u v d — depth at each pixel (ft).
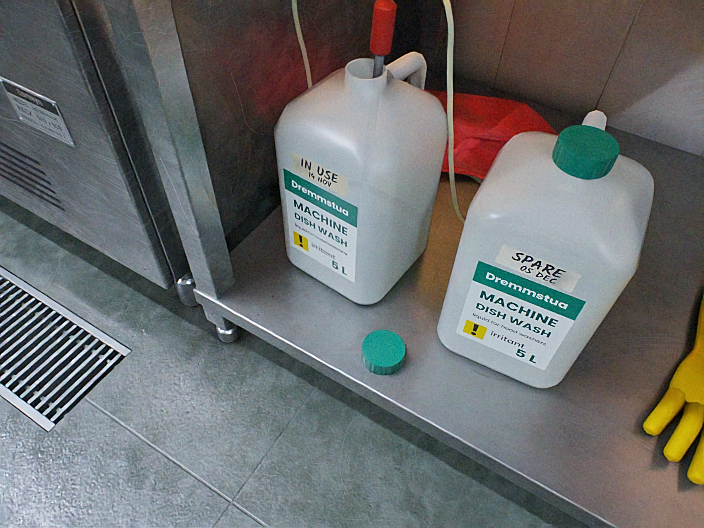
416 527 2.132
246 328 2.317
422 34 3.336
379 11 1.637
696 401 1.981
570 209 1.539
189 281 2.639
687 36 2.804
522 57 3.340
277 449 2.319
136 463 2.265
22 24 1.552
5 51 1.711
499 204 1.602
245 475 2.244
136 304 2.791
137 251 2.240
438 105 1.932
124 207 2.017
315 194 1.969
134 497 2.177
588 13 2.981
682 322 2.307
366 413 2.436
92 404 2.429
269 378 2.536
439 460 2.306
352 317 2.279
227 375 2.541
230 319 2.347
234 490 2.204
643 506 1.812
